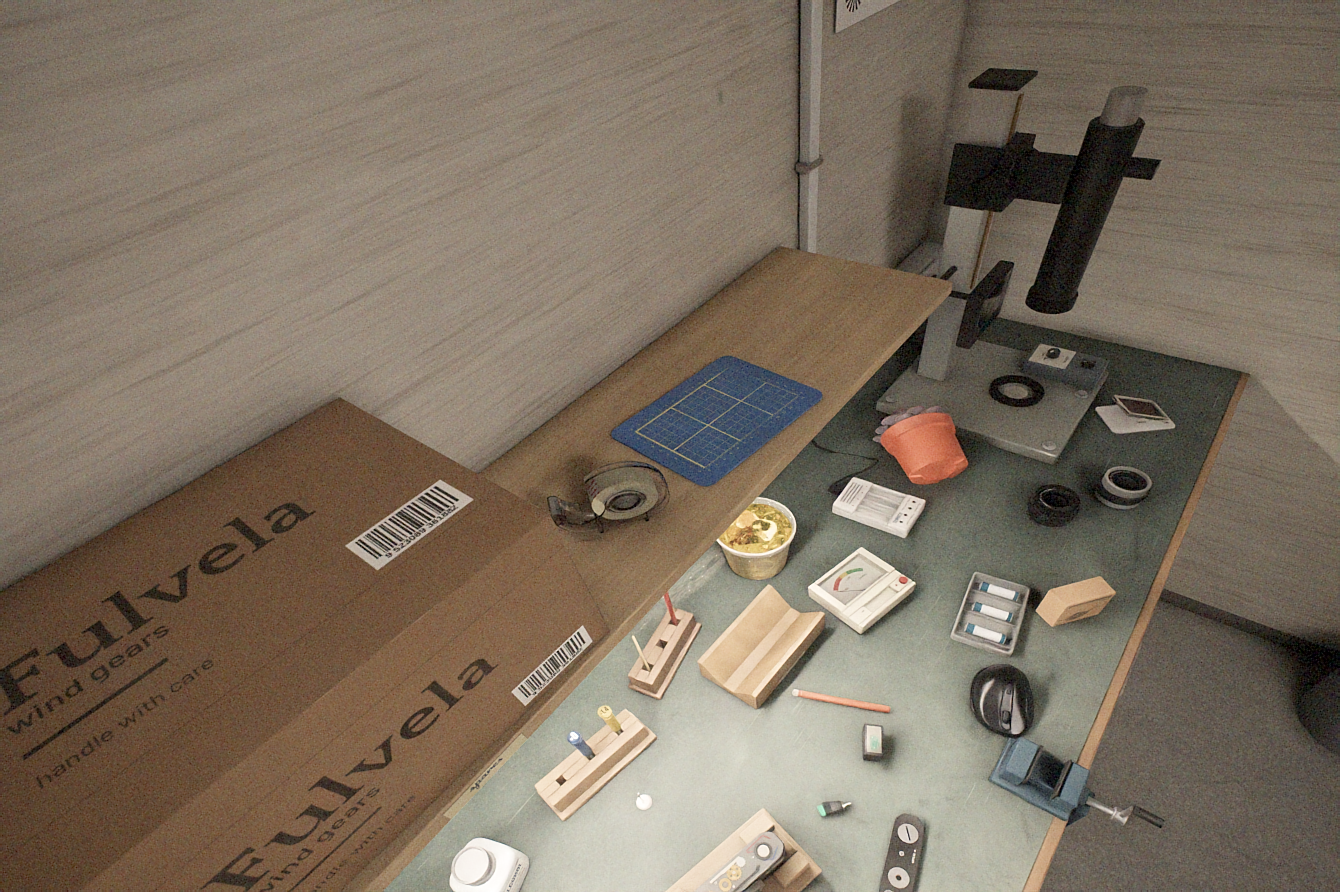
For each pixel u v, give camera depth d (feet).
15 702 1.105
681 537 1.905
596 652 1.674
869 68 3.011
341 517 1.332
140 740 1.031
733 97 2.371
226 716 1.045
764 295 2.778
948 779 2.611
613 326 2.415
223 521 1.361
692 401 2.319
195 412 1.448
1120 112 2.674
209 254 1.338
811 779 2.667
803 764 2.711
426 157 1.597
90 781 0.992
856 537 3.496
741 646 3.016
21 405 1.214
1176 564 5.484
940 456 3.464
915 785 2.609
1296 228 3.412
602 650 1.692
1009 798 2.540
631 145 2.093
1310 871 4.390
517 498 1.317
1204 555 5.256
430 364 1.869
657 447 2.171
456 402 2.003
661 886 2.458
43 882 0.897
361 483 1.398
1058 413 3.866
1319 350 3.757
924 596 3.202
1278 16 2.906
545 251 2.012
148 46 1.135
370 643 1.113
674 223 2.426
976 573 3.205
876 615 3.054
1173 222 3.703
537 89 1.749
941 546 3.397
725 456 2.107
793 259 2.965
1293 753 4.900
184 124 1.218
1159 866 4.500
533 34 1.672
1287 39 2.941
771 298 2.756
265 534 1.321
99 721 1.062
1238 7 2.954
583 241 2.115
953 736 2.725
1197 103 3.273
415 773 1.348
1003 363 4.240
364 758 1.205
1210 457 3.617
